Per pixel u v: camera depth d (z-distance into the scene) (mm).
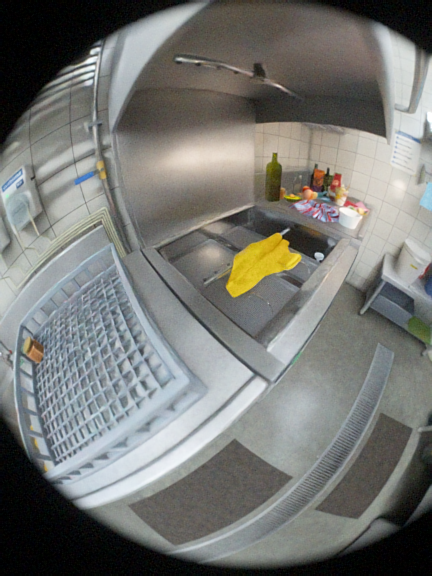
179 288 386
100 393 167
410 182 667
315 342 1105
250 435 665
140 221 447
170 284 394
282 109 424
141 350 263
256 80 190
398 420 573
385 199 888
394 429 532
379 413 661
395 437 482
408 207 781
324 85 217
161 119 284
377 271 1246
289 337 326
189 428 176
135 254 495
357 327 1177
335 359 1001
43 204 156
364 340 1087
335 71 126
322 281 400
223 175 604
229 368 258
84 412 131
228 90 318
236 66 132
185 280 407
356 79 128
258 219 847
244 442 631
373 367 936
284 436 657
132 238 506
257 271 554
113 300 331
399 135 507
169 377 226
